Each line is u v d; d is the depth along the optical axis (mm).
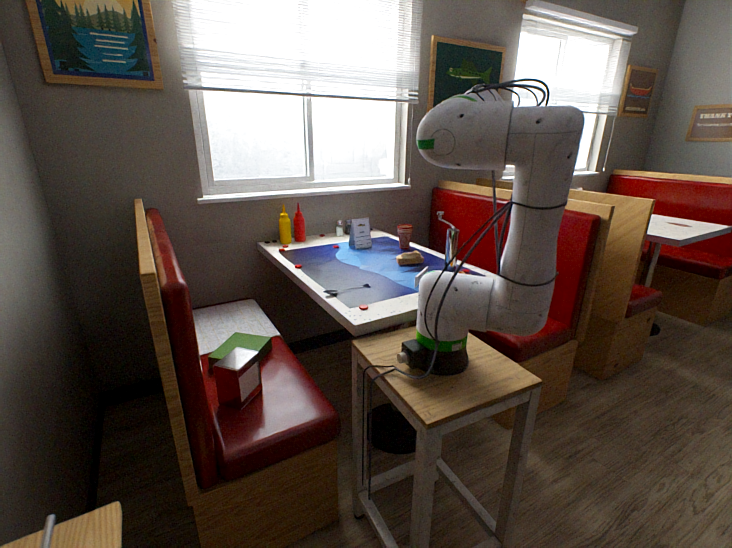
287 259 1761
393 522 1353
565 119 640
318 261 1737
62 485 1114
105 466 1571
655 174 3244
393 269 1641
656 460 1624
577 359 2262
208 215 1887
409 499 1440
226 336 1660
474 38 2359
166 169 1738
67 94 1492
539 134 654
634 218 1864
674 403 1974
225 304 1973
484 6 2326
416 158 2409
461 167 749
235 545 1158
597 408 1933
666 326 2782
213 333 1684
